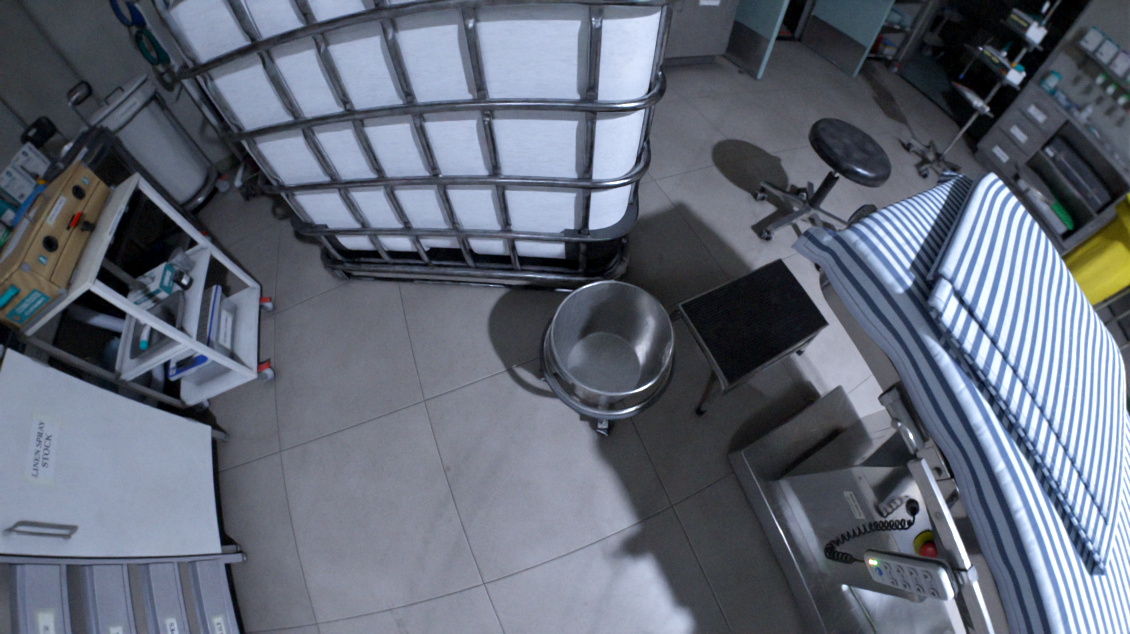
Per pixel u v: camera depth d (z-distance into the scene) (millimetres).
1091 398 215
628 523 944
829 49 2403
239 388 1125
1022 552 188
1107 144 932
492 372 1166
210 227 1559
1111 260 680
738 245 1399
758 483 871
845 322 433
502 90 641
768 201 1525
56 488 332
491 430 1078
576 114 682
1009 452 231
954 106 2426
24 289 338
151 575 480
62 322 602
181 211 1277
